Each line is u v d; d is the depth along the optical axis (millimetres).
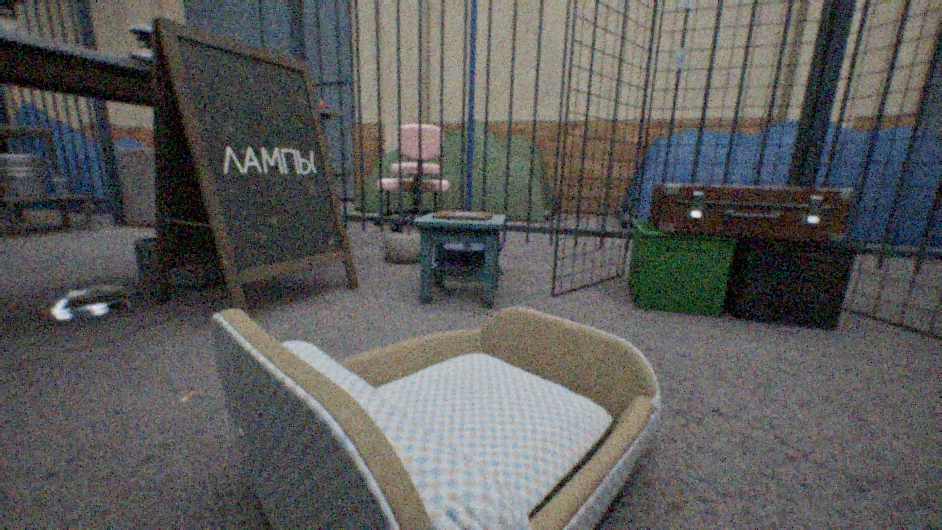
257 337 395
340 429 269
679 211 1318
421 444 387
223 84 1224
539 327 799
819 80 1545
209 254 1474
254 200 1270
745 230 1271
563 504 411
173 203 1309
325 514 314
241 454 554
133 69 1141
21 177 2555
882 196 3104
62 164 4009
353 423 273
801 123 1690
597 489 450
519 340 825
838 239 1201
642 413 586
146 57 1194
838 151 3205
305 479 331
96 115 2917
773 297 1305
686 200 1305
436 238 1385
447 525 307
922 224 3040
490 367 722
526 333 816
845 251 1219
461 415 576
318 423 283
